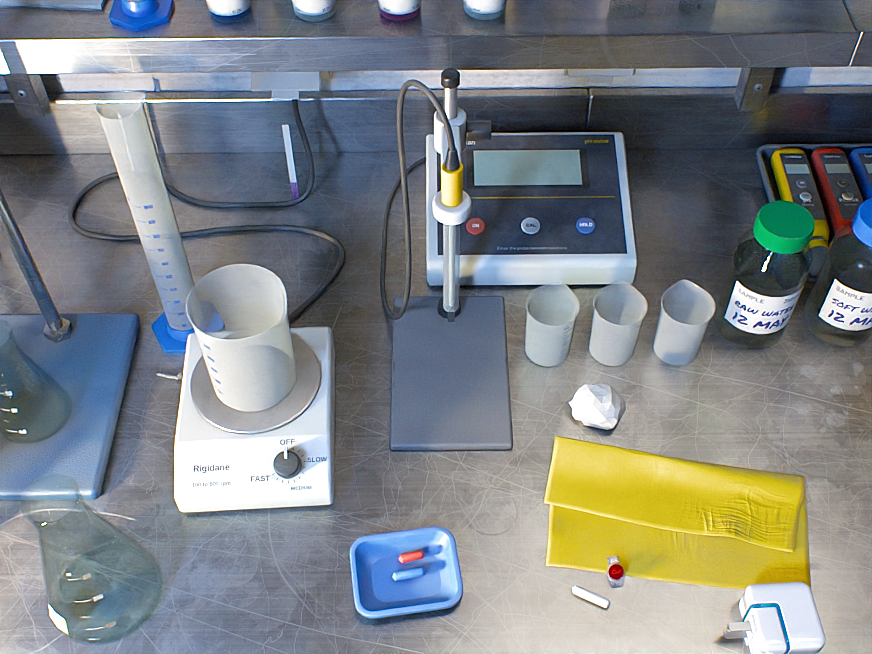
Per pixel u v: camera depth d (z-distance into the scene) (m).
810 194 0.969
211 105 1.002
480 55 0.731
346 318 0.912
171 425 0.842
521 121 1.019
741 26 0.729
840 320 0.861
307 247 0.967
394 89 1.009
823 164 0.995
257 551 0.770
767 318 0.848
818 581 0.751
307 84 0.877
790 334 0.896
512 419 0.843
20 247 0.796
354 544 0.758
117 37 0.728
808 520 0.782
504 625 0.732
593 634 0.727
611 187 0.946
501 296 0.917
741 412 0.845
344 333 0.901
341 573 0.758
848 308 0.847
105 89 1.008
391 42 0.722
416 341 0.885
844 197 0.964
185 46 0.724
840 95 0.996
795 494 0.789
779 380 0.865
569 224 0.927
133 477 0.811
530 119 1.017
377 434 0.835
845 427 0.835
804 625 0.702
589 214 0.932
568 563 0.760
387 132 1.030
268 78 0.878
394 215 0.993
